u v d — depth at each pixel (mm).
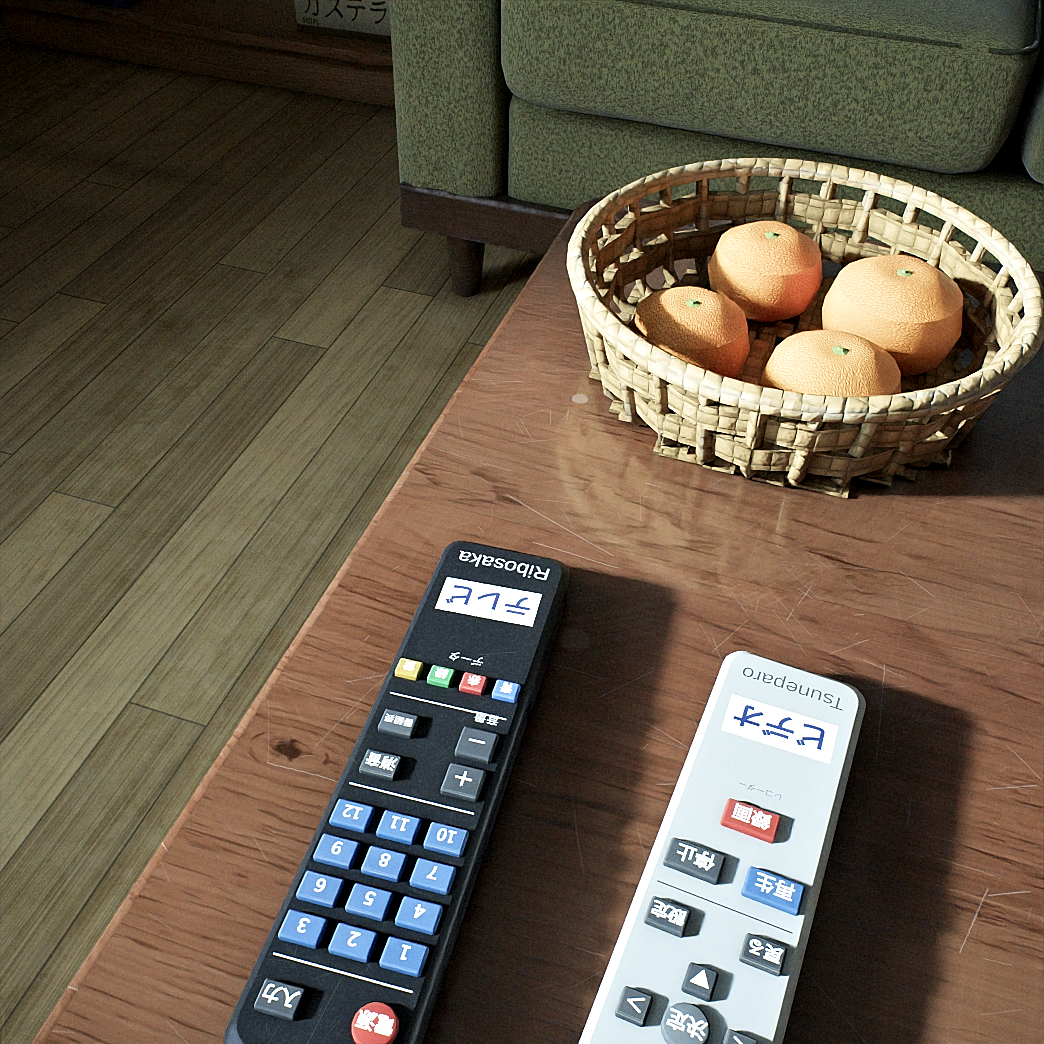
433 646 408
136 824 867
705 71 1061
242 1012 311
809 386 488
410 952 322
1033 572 471
